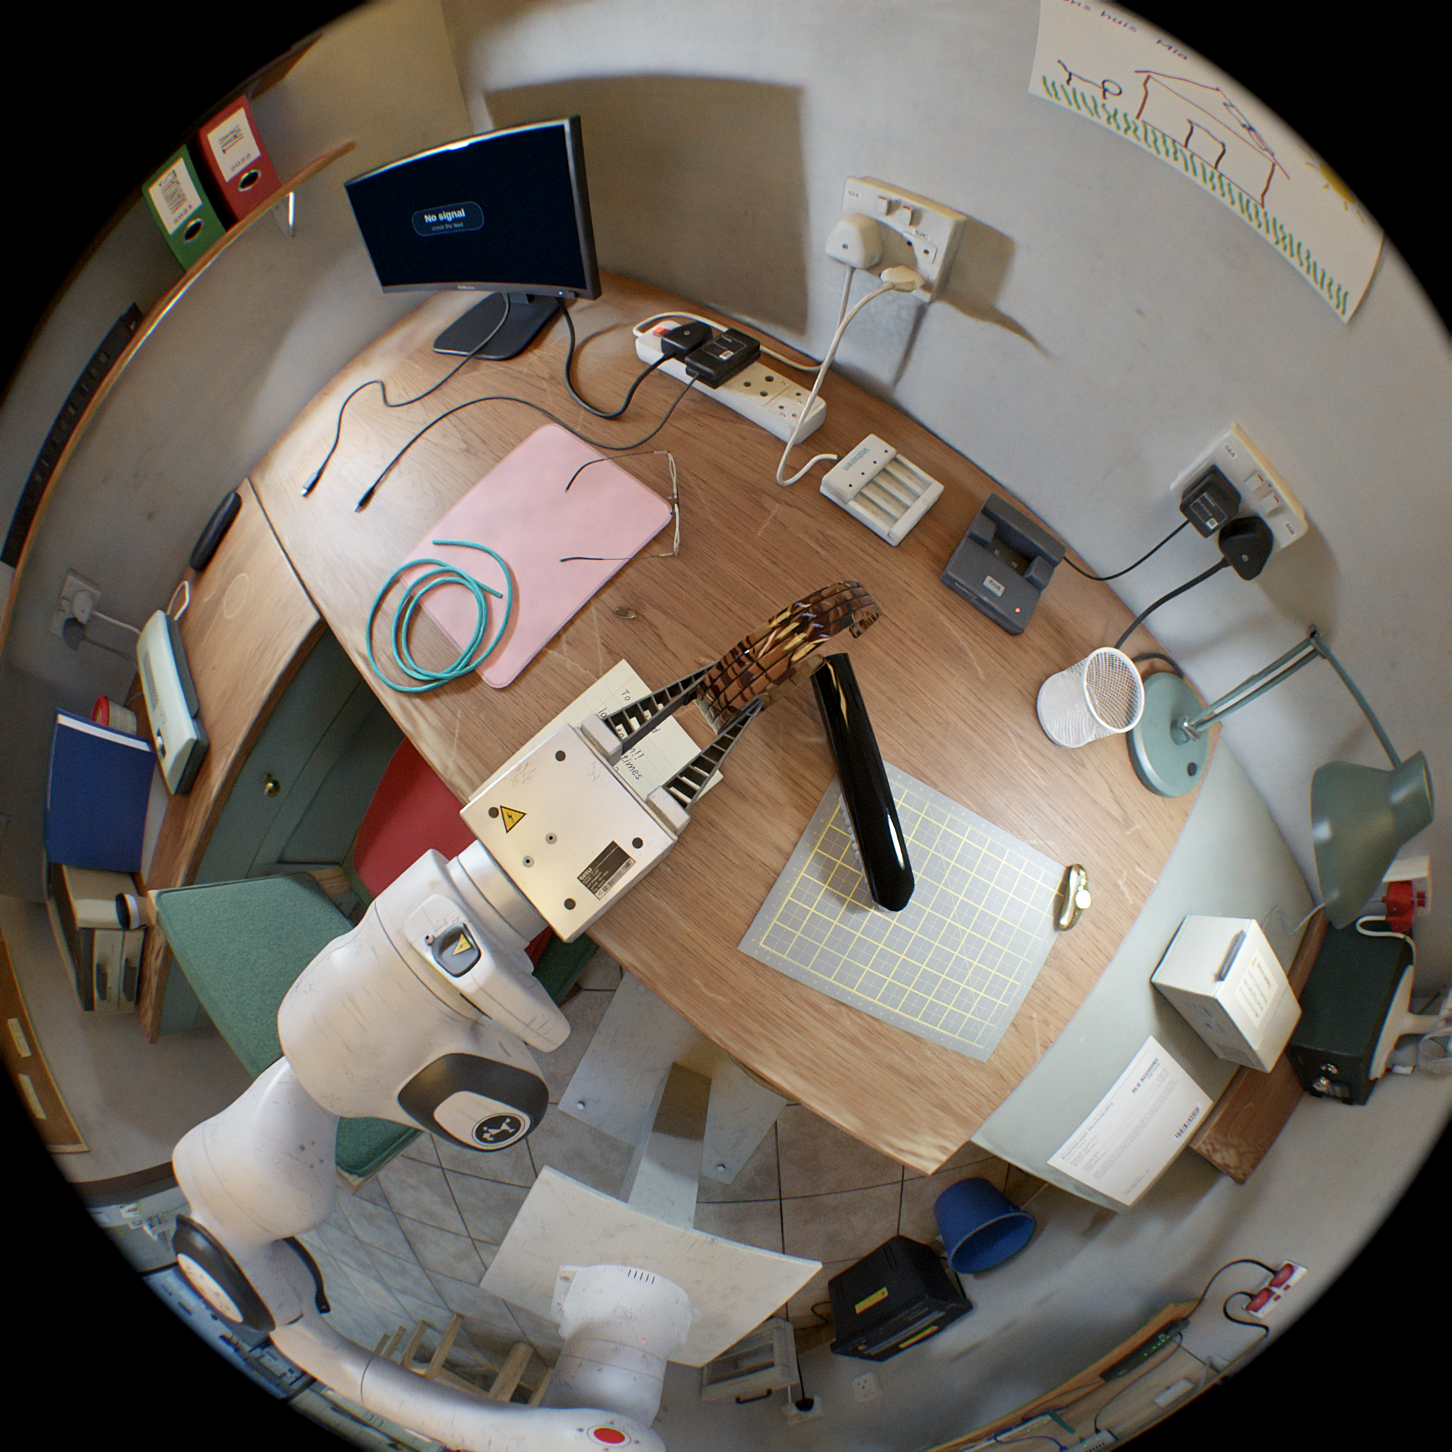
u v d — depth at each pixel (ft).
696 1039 3.773
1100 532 1.758
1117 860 1.685
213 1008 1.015
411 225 1.350
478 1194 3.414
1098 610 1.862
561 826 0.958
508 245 1.485
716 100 0.920
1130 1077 1.557
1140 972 1.658
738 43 0.577
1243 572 1.095
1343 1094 0.764
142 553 1.543
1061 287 1.024
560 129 0.866
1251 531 0.983
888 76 0.573
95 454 0.732
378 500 1.967
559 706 1.790
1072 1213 2.571
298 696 2.052
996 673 1.811
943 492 1.945
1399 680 0.695
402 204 1.199
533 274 1.642
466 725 1.779
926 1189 3.476
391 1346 1.852
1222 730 1.853
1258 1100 1.369
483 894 0.844
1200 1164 1.821
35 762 0.862
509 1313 2.962
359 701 2.519
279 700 1.893
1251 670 1.487
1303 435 0.670
